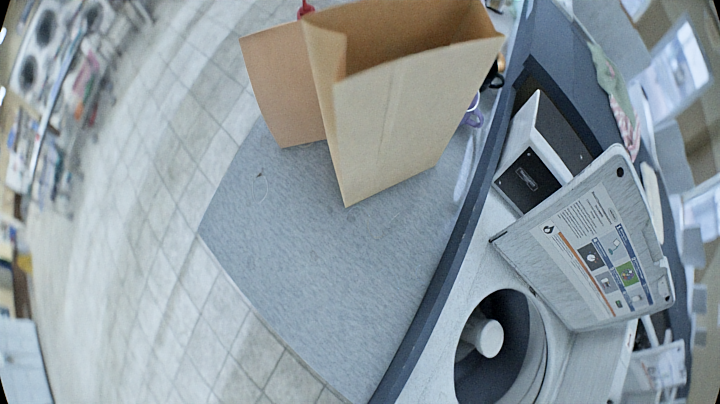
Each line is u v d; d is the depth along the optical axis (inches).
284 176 22.26
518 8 29.47
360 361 19.11
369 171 16.68
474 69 10.82
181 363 48.34
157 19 76.39
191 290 52.89
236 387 48.49
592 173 9.36
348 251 21.01
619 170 7.60
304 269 20.60
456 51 9.11
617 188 8.29
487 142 22.74
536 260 17.85
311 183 22.17
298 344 19.26
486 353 24.44
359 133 11.77
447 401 18.53
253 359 50.38
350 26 10.50
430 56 8.85
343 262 20.81
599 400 10.99
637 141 14.98
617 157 7.52
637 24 49.53
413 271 20.77
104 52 63.87
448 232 21.52
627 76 18.89
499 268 21.11
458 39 13.05
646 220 6.84
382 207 21.86
